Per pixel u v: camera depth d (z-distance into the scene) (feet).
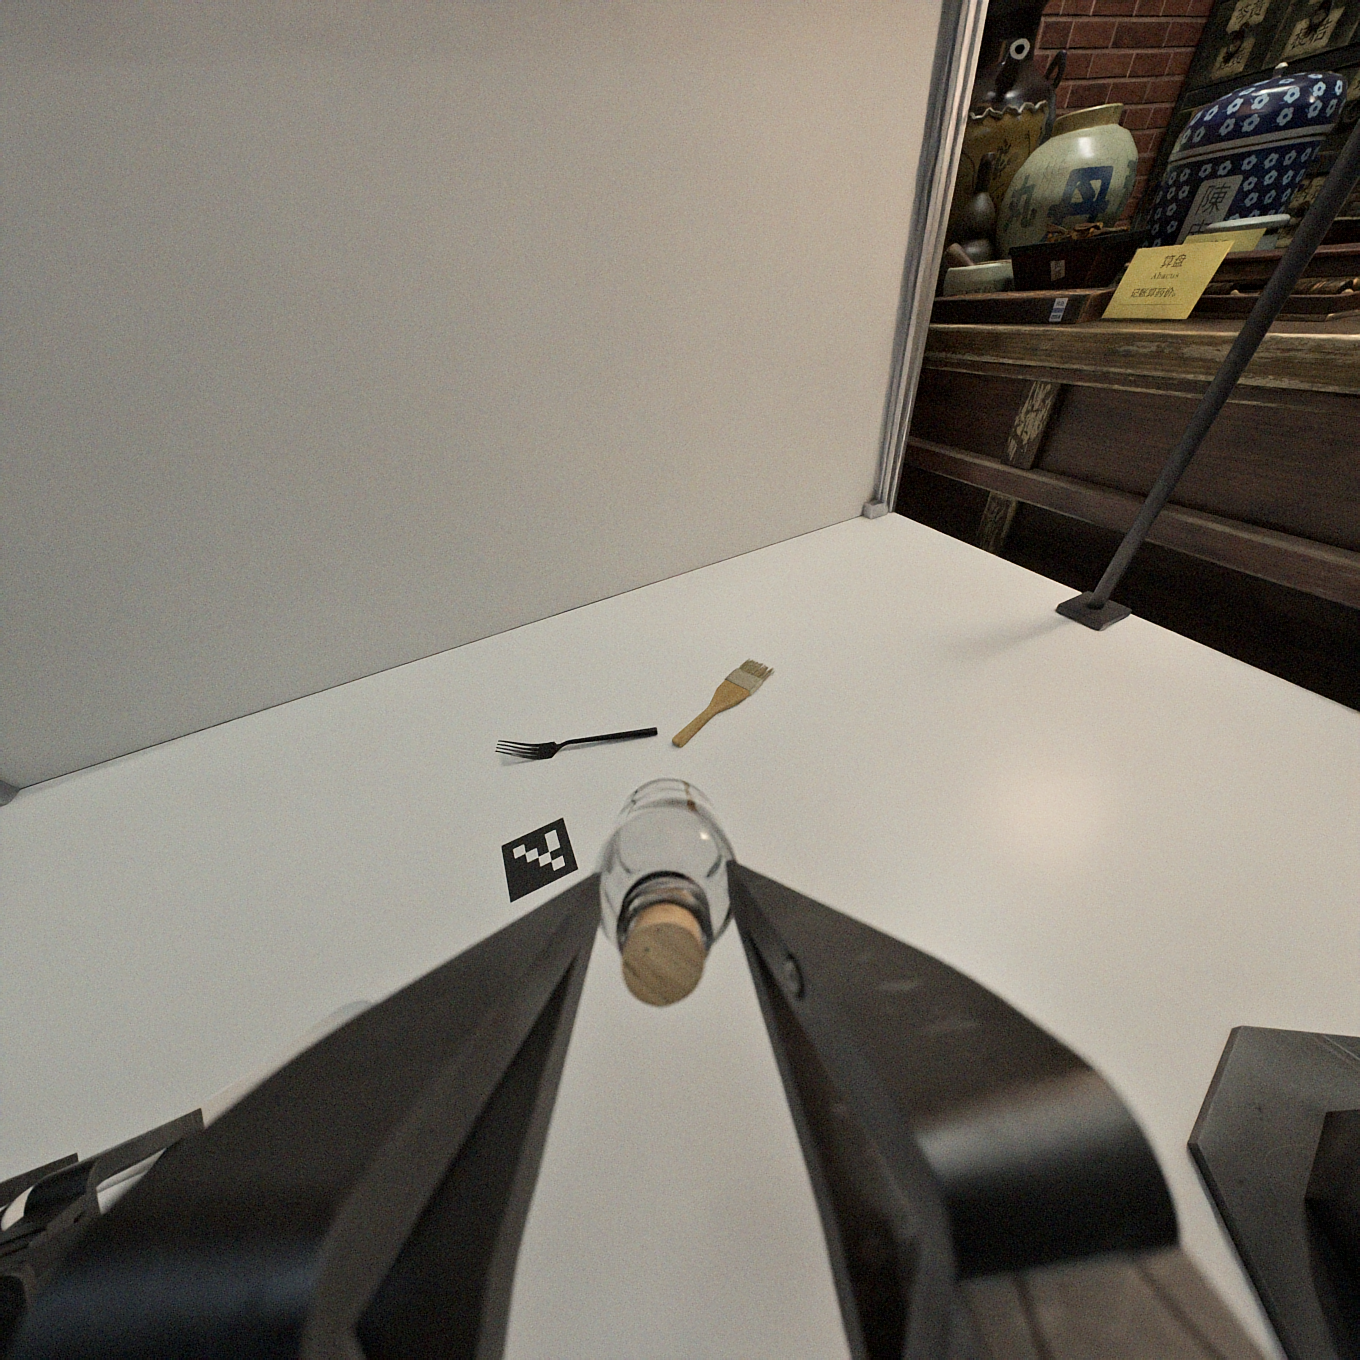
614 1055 1.032
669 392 2.069
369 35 1.232
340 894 1.396
